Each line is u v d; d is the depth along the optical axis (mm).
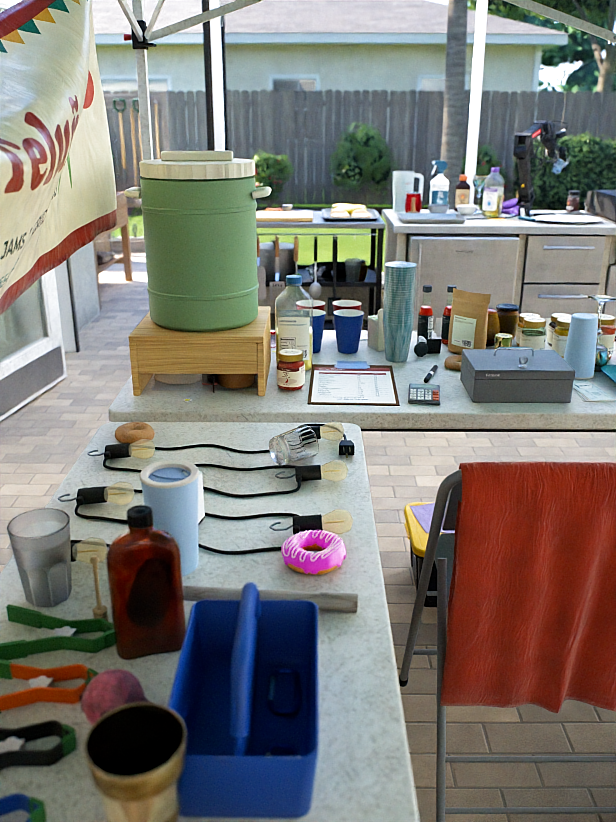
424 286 2329
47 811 784
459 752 1801
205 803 764
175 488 1120
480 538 1366
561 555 1392
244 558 1240
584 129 12022
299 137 12116
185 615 1098
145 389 2002
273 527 1334
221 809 768
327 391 1977
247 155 12223
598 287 3920
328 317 4743
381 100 11904
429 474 3204
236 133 12102
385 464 3296
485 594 1415
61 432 3625
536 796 1680
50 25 1495
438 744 1554
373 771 835
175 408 1873
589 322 2028
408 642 1831
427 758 1784
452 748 1812
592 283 4020
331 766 842
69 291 4704
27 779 822
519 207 4063
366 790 811
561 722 1888
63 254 1659
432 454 3393
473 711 1926
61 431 3636
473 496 1341
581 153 11230
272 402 1912
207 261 1857
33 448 3451
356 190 11761
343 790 811
